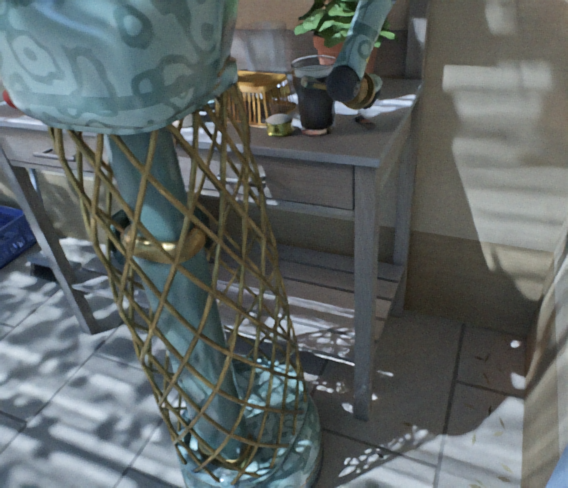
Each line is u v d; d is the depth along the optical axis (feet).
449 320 5.550
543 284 4.791
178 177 2.306
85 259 7.184
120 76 1.644
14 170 4.483
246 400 3.006
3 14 1.645
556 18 3.469
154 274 2.559
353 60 2.438
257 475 3.509
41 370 5.455
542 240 4.523
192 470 3.625
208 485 3.659
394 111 3.413
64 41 1.605
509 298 5.053
